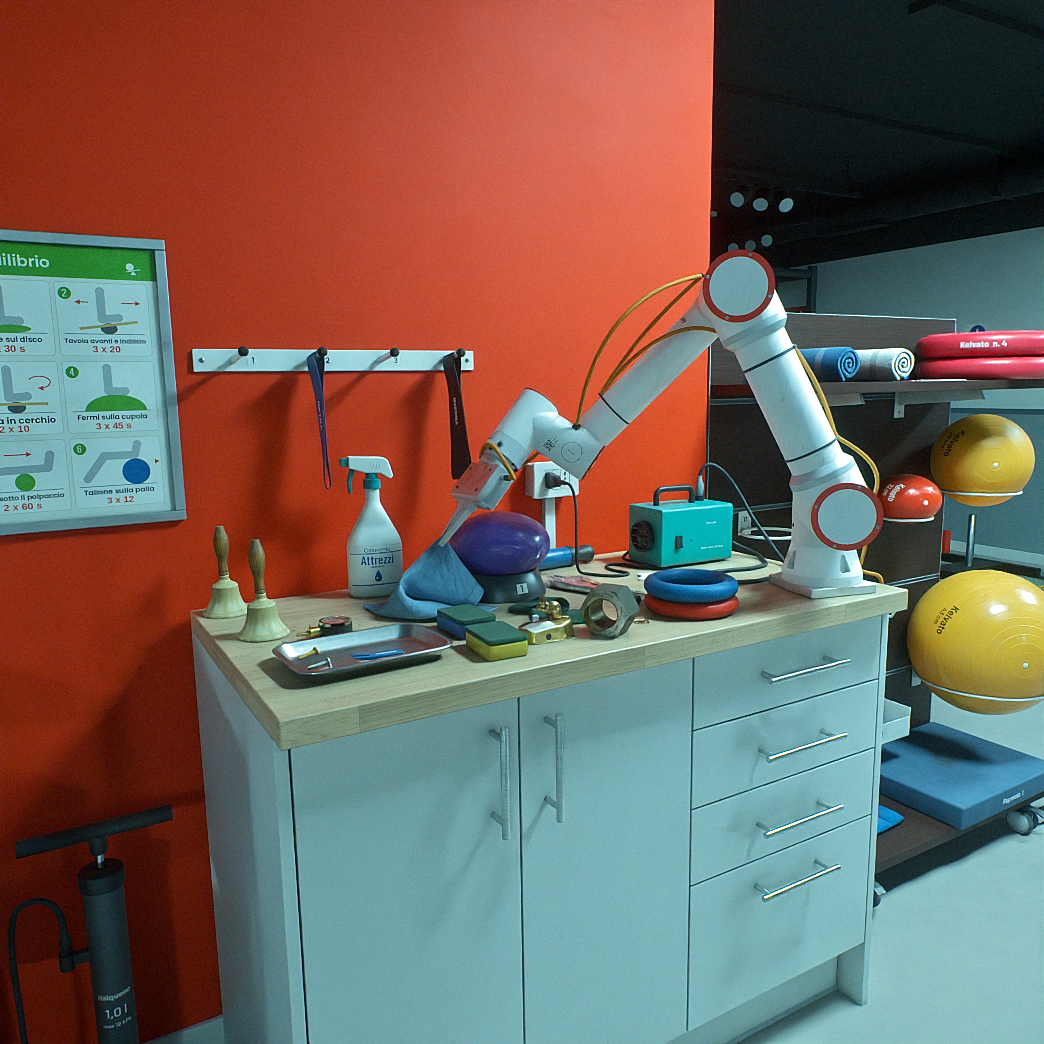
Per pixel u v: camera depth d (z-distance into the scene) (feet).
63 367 4.643
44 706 4.832
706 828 4.899
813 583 5.210
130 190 4.712
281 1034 3.947
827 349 6.630
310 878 3.691
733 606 4.787
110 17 4.557
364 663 3.863
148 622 5.055
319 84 5.146
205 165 4.887
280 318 5.211
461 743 3.989
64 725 4.897
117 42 4.588
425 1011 4.084
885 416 8.266
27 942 4.949
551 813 4.313
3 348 4.492
